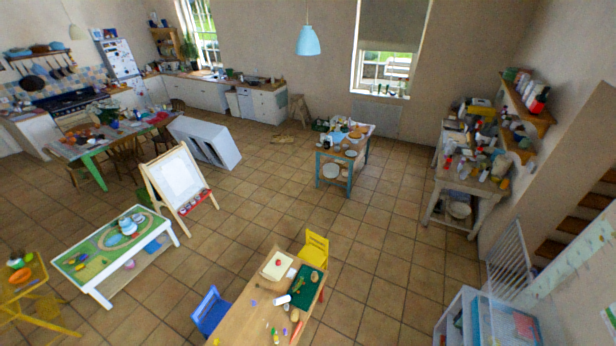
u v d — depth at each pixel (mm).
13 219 3453
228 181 4042
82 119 4982
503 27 3419
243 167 4367
